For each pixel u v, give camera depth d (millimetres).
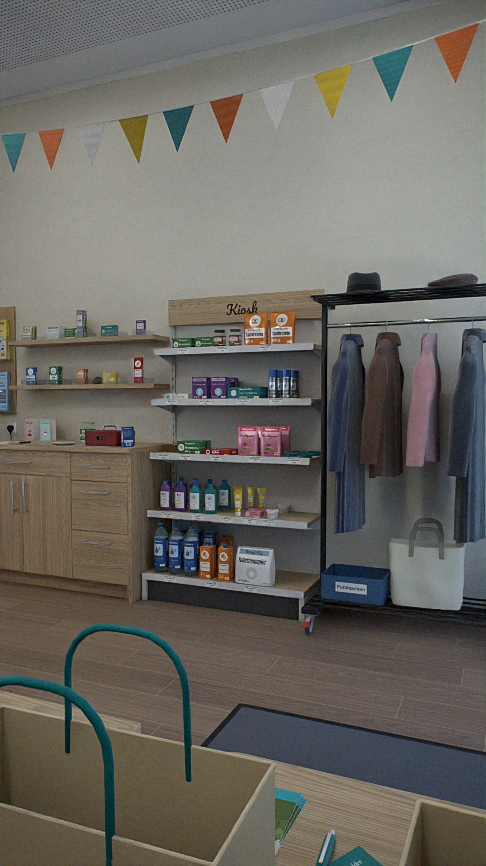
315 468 3657
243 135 3777
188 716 344
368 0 3359
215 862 258
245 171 3783
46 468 3850
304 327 3641
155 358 4088
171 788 351
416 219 3413
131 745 359
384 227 3481
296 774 693
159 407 4095
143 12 3460
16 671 2726
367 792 661
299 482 3699
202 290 3933
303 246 3666
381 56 2735
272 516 3476
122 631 354
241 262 3822
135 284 4119
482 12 3236
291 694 2509
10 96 4407
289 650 2955
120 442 3790
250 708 2382
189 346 3836
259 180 3751
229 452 3567
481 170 3275
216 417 3889
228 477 3877
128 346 4164
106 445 3799
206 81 3853
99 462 3695
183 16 3498
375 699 2466
